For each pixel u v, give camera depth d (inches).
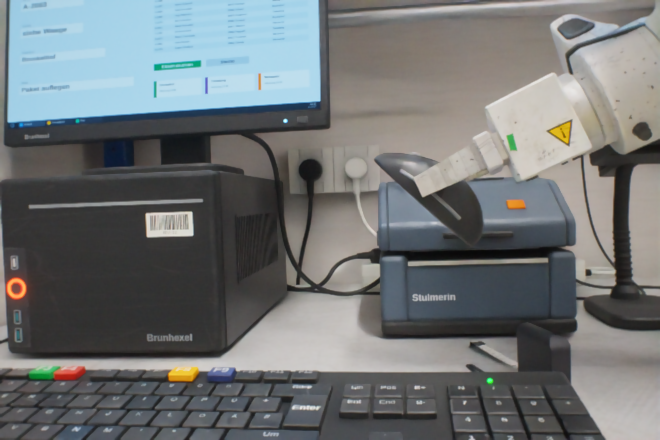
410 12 31.86
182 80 27.03
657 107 15.68
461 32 39.76
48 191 21.91
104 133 27.61
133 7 27.66
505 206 23.90
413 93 40.22
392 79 40.33
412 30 40.07
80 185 21.78
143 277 21.66
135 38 27.55
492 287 23.14
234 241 23.80
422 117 40.22
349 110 40.69
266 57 26.39
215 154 41.73
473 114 39.87
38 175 33.97
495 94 39.68
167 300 21.60
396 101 40.35
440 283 23.34
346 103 40.69
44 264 22.03
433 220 23.47
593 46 16.62
